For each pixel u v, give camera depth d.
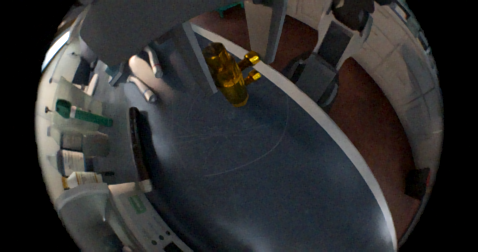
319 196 0.103
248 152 0.127
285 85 0.133
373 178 0.087
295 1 0.851
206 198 0.125
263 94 0.136
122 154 0.166
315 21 0.909
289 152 0.119
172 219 0.126
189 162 0.137
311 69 0.366
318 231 0.091
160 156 0.146
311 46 1.038
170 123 0.152
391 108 0.714
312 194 0.105
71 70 0.217
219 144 0.134
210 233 0.115
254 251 0.100
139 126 0.156
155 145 0.151
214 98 0.146
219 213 0.119
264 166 0.121
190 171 0.135
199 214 0.122
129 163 0.158
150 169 0.146
